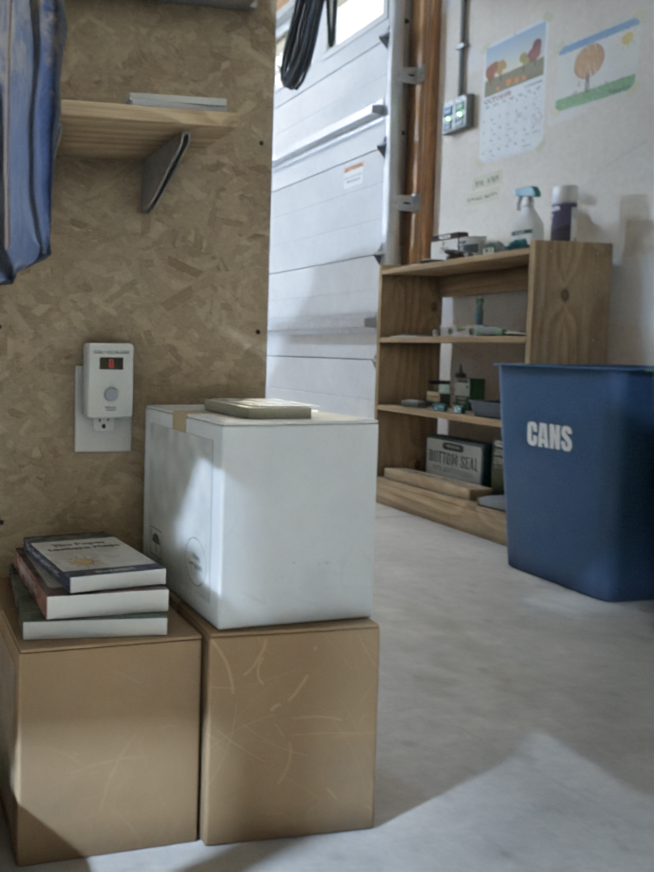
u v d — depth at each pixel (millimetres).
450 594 1799
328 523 905
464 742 1123
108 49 1111
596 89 2282
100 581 881
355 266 3351
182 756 880
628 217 2180
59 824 850
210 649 869
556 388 1853
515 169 2585
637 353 2152
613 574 1747
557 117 2419
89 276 1123
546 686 1313
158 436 1055
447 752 1095
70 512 1136
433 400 2776
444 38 2929
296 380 3856
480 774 1039
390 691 1287
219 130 963
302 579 900
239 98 1154
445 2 2924
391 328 2849
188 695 878
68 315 1120
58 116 486
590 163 2302
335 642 895
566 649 1477
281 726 888
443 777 1031
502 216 2641
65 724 846
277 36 4057
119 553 970
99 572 888
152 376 1150
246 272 1170
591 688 1308
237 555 878
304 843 890
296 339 3858
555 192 2252
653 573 1762
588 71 2309
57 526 1134
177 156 1007
